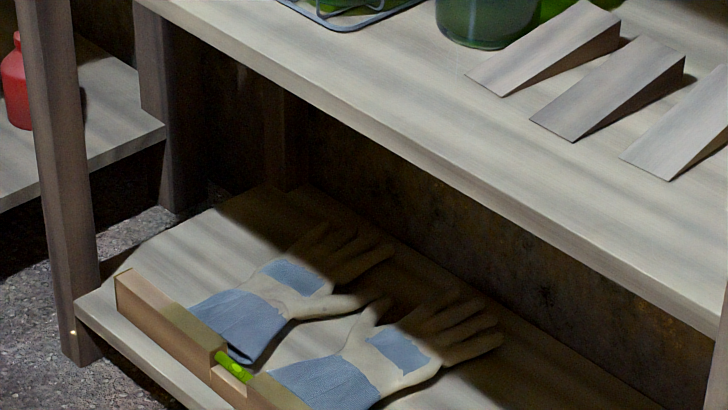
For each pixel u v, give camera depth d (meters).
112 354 1.786
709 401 1.003
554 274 1.625
